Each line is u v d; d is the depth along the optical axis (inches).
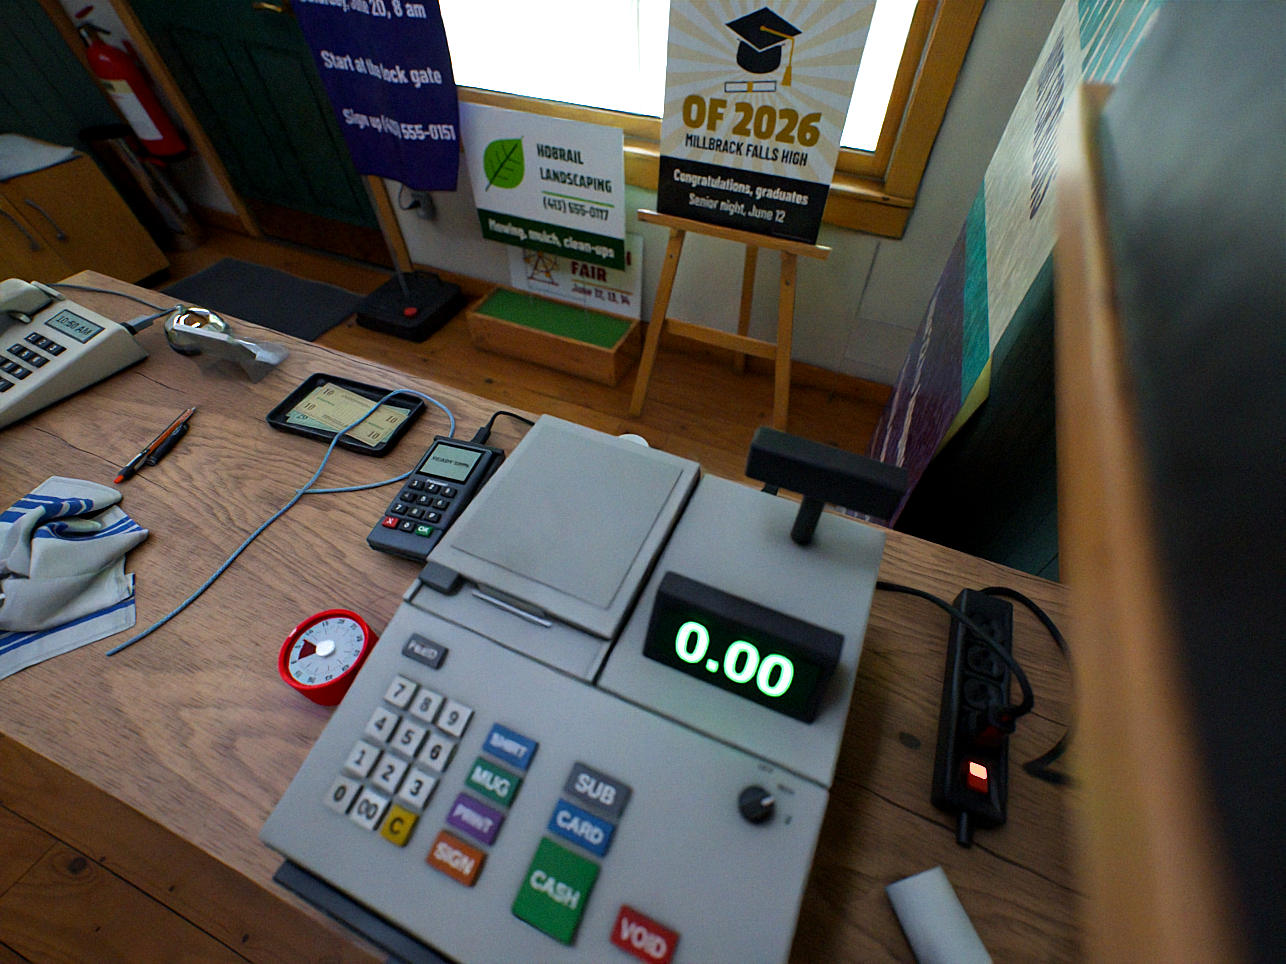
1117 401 4.97
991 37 53.34
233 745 20.57
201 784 19.79
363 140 78.42
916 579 25.12
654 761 14.54
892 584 24.55
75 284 39.60
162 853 49.35
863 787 19.79
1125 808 3.18
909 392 47.25
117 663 22.53
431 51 66.72
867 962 16.84
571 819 13.94
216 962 44.91
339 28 68.70
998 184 37.98
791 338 66.84
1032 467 35.76
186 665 22.46
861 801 19.51
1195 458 3.87
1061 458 31.11
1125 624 3.70
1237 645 3.06
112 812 51.36
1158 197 5.89
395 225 99.31
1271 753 2.71
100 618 23.70
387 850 14.16
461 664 16.11
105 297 38.69
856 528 18.92
